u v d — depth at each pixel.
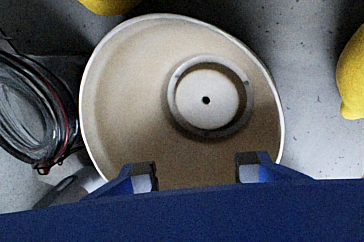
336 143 0.275
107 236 0.066
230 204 0.075
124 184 0.109
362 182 0.085
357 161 0.283
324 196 0.077
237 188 0.081
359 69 0.170
